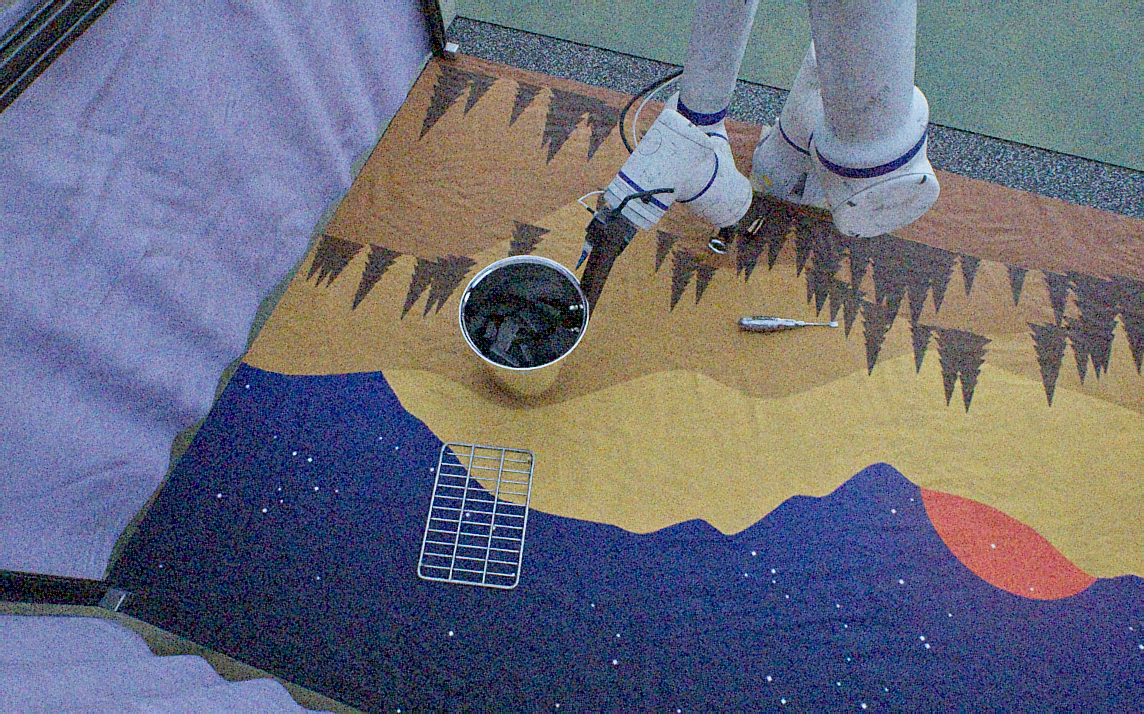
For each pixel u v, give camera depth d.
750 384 1.076
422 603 0.919
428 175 1.283
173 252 0.900
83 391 0.833
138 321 0.873
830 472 1.007
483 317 1.022
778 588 0.929
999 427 1.042
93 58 0.703
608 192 0.963
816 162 1.039
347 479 1.001
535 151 1.313
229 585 0.930
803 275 1.176
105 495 0.902
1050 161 2.416
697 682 0.874
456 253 1.197
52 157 0.689
